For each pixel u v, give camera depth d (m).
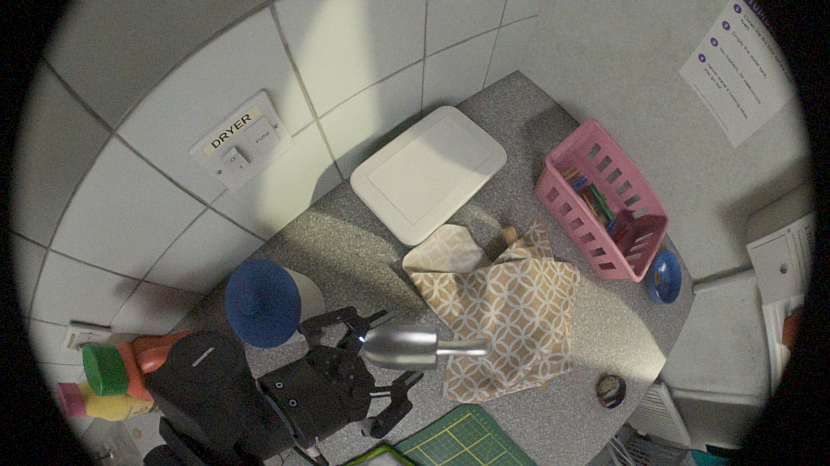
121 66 0.081
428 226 0.312
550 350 0.296
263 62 0.179
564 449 0.276
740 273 0.219
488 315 0.340
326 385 0.183
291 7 0.155
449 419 0.308
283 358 0.335
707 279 0.321
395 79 0.316
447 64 0.356
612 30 0.280
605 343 0.338
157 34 0.090
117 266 0.169
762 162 0.135
